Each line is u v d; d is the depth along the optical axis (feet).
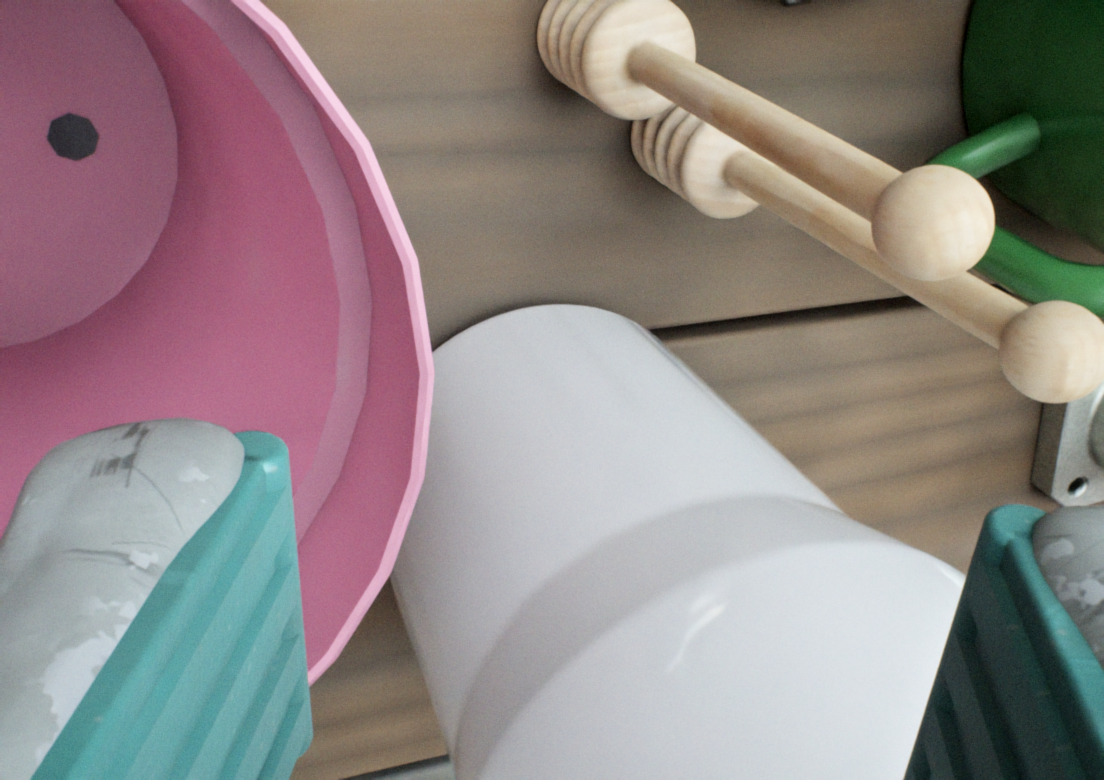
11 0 0.565
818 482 0.921
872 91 0.767
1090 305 0.574
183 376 0.561
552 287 0.756
